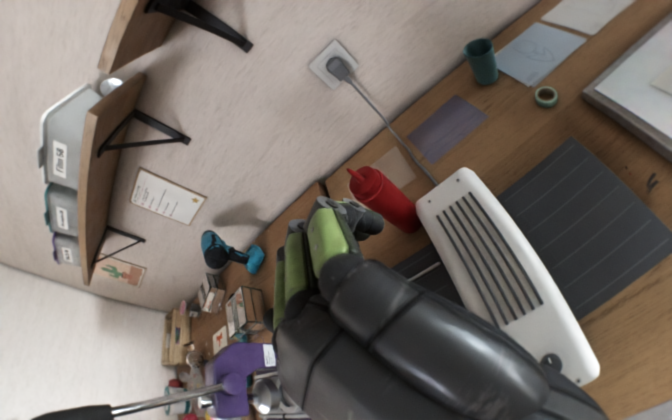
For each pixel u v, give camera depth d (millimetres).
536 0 334
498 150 348
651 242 122
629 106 164
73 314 751
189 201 627
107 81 300
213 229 750
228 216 721
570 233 204
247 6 317
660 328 103
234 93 442
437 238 311
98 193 379
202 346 858
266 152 579
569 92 261
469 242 274
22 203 405
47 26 189
